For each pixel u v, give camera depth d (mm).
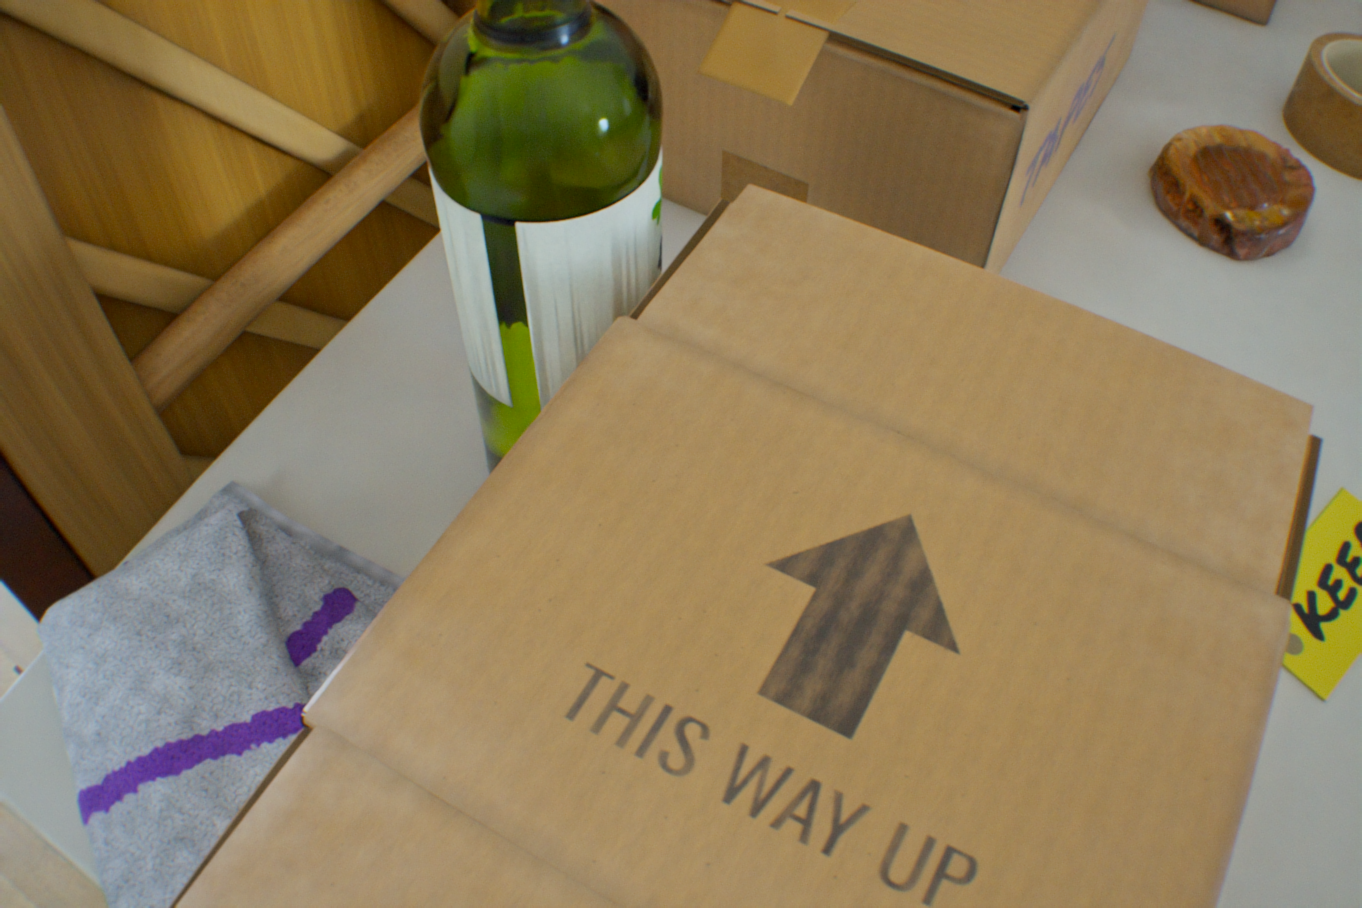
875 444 288
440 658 248
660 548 268
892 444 288
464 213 323
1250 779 231
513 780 230
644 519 273
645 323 314
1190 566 265
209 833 347
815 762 235
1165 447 288
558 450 285
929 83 448
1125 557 267
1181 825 224
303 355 669
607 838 223
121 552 504
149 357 497
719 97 516
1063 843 223
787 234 338
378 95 631
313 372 512
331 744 234
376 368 514
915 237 510
